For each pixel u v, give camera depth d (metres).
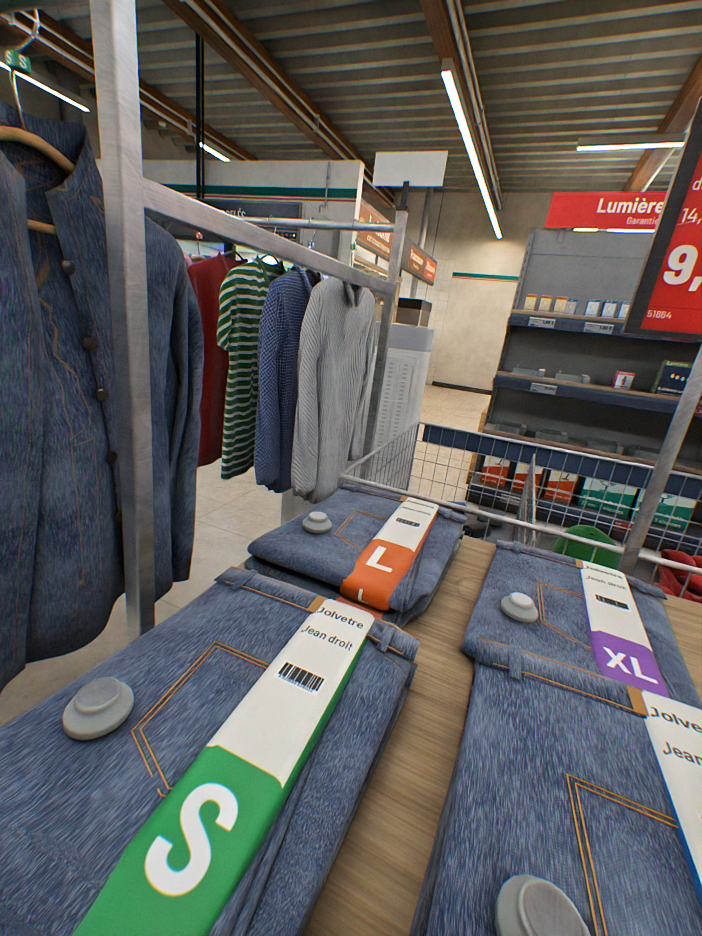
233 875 0.260
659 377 2.563
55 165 0.516
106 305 0.571
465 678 0.503
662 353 2.771
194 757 0.327
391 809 0.361
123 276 0.454
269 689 0.381
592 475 1.473
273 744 0.334
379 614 0.549
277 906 0.260
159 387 0.682
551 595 0.648
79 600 0.640
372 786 0.376
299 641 0.439
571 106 5.088
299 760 0.331
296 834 0.295
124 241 0.444
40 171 0.505
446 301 9.040
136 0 4.226
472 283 8.771
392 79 4.928
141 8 4.495
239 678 0.397
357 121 6.037
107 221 0.445
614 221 2.696
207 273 1.325
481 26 3.977
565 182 7.366
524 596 0.588
